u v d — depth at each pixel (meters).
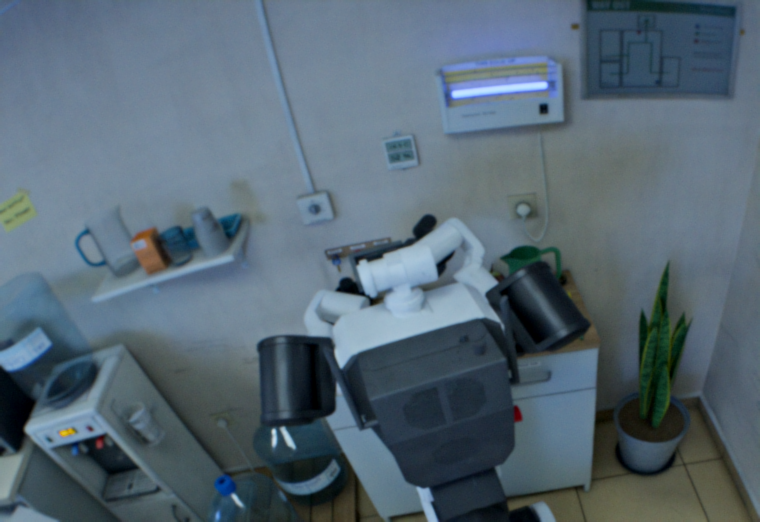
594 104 1.307
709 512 2.186
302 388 0.853
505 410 0.868
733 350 2.036
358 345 0.843
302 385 0.853
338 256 1.567
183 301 1.565
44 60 0.764
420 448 0.877
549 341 0.925
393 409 0.785
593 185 1.531
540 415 1.784
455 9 1.022
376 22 1.012
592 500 2.243
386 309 0.907
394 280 0.824
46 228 1.183
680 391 2.422
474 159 1.400
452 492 1.069
